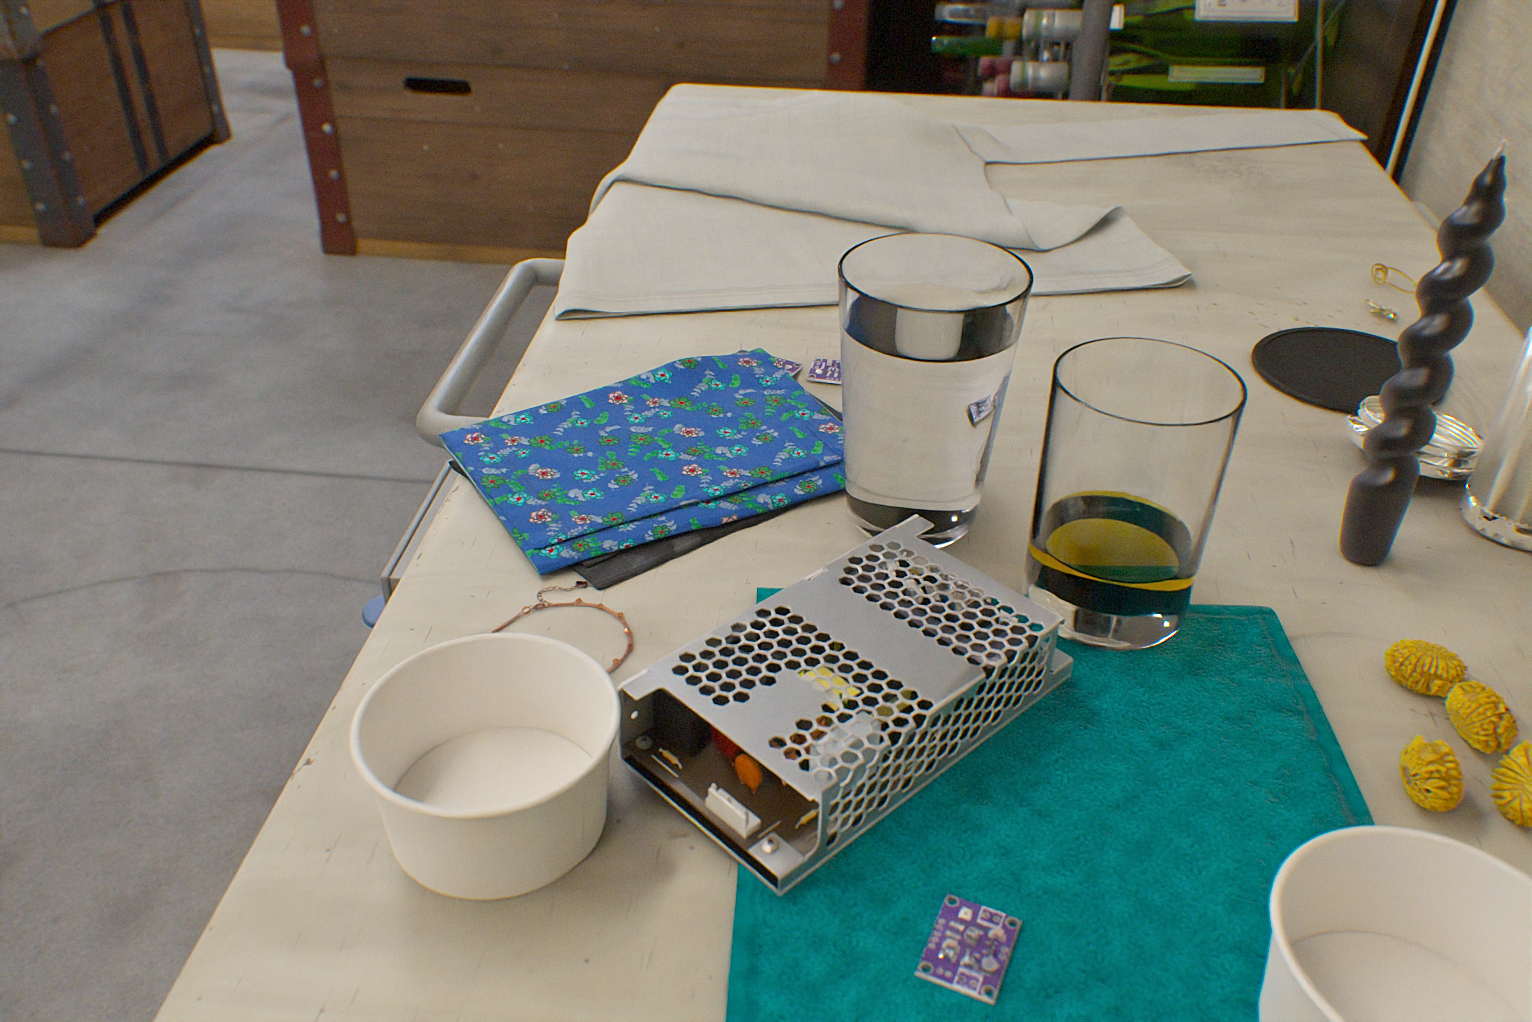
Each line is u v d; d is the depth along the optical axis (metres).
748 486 0.617
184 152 3.541
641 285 0.815
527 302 2.816
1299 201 0.959
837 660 0.473
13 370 2.523
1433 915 0.399
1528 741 0.498
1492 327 0.790
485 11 2.666
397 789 0.457
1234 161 1.029
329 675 1.817
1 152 2.896
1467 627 0.553
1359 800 0.465
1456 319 0.520
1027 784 0.468
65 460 2.263
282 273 2.915
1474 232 0.499
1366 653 0.538
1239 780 0.472
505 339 2.670
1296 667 0.523
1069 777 0.472
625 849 0.446
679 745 0.464
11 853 1.554
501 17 2.669
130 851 1.557
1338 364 0.740
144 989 1.404
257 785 1.646
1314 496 0.635
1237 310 0.806
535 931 0.418
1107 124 1.094
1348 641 0.544
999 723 0.488
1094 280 0.831
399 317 2.745
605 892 0.431
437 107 2.791
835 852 0.439
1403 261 0.871
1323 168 1.018
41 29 2.830
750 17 2.616
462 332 2.693
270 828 0.454
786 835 0.434
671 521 0.597
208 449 2.300
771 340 0.764
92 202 3.051
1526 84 1.036
